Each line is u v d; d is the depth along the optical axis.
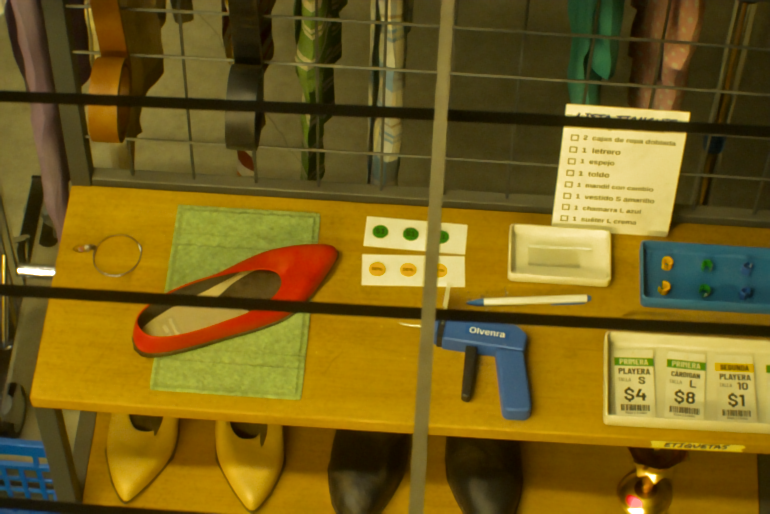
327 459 2.454
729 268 2.295
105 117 2.106
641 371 2.203
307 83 2.298
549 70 3.683
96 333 2.226
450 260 2.296
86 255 2.292
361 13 3.761
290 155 3.546
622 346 2.226
